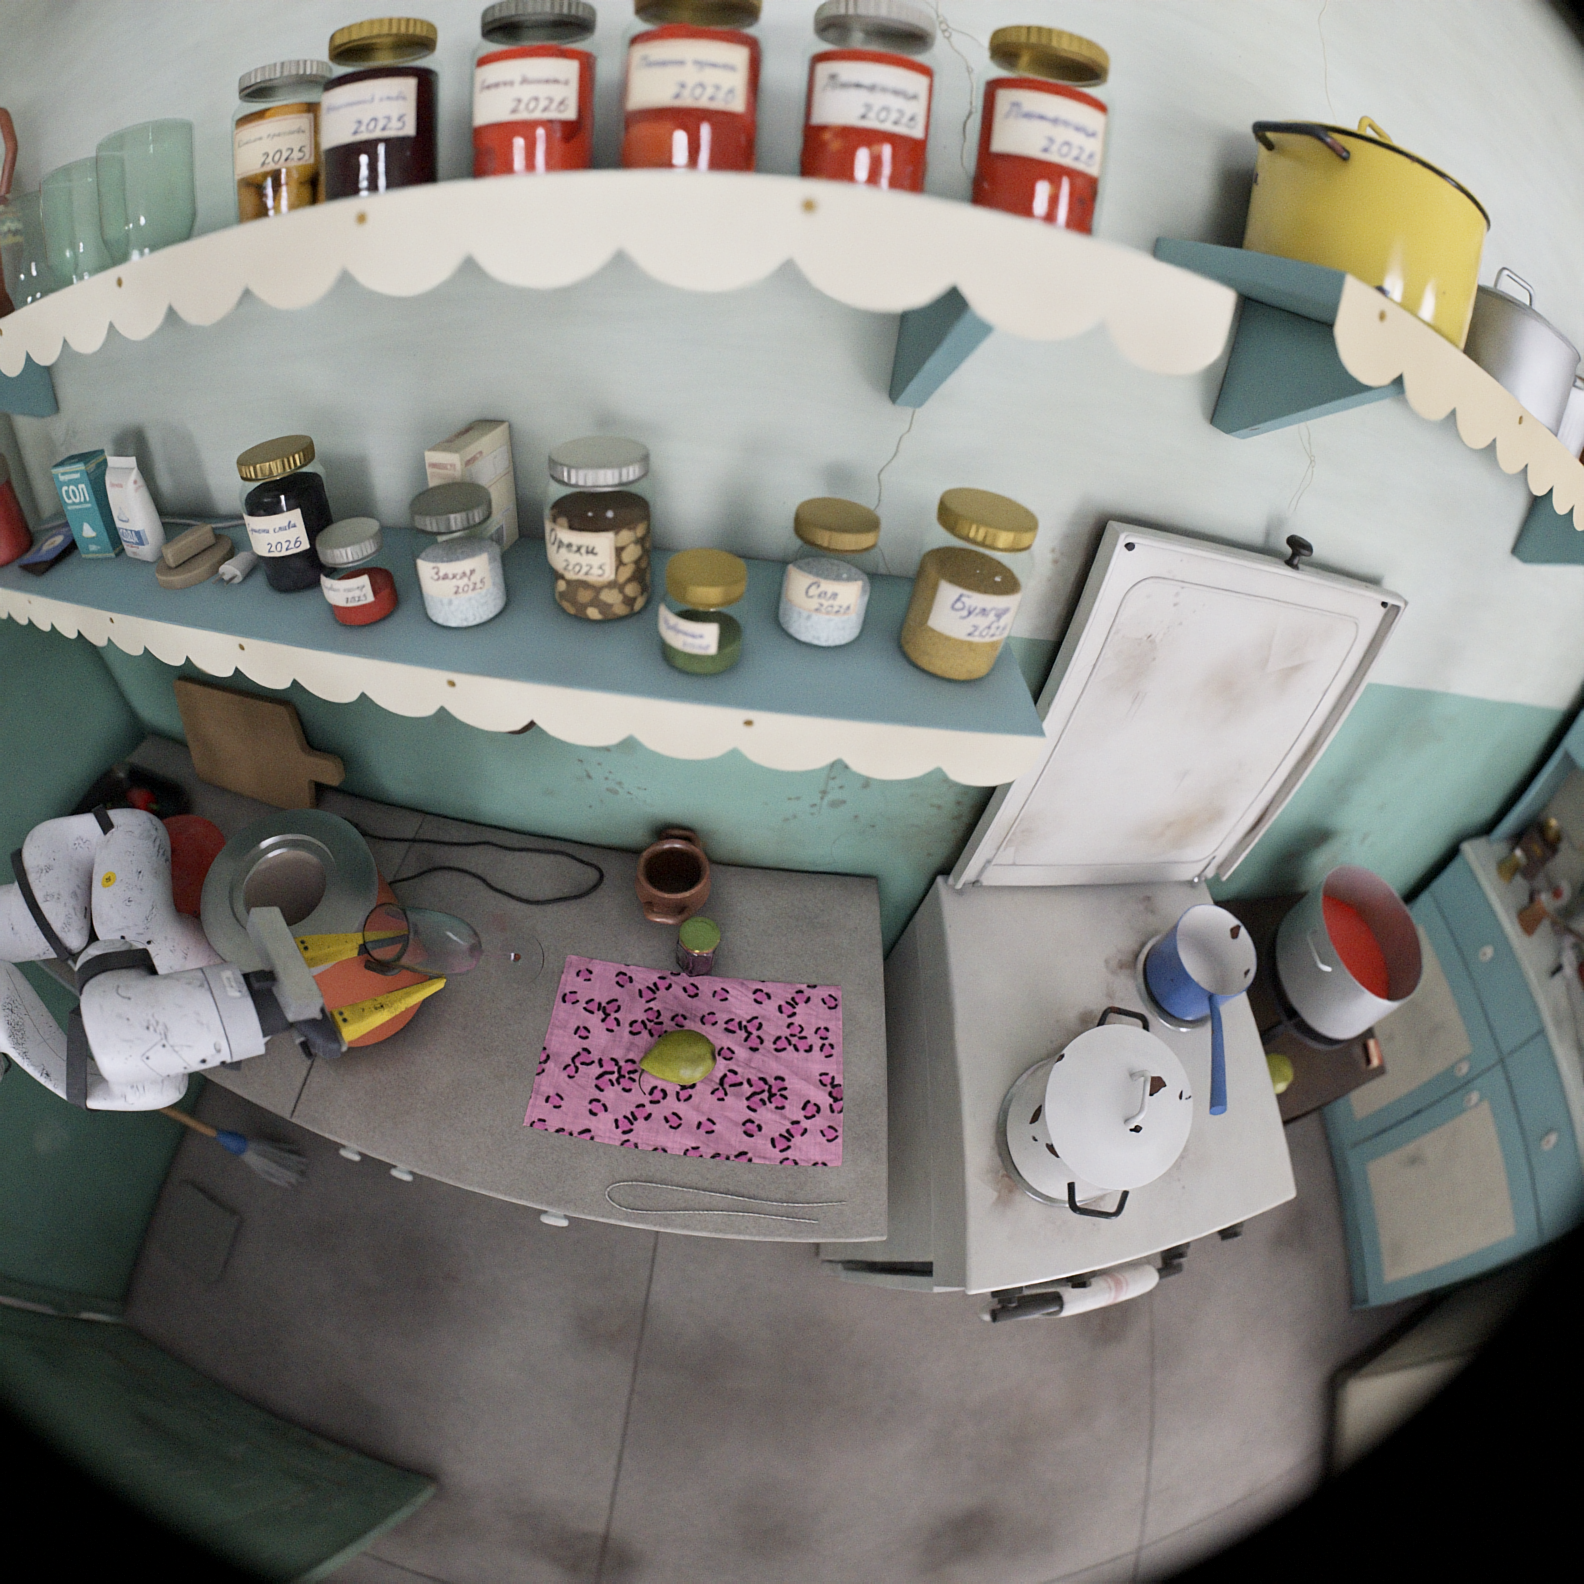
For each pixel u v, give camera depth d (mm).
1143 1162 377
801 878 868
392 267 261
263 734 821
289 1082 529
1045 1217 424
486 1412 512
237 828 822
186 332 499
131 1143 680
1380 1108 672
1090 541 544
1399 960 538
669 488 569
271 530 464
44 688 707
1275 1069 554
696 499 572
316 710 817
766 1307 787
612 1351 684
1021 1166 463
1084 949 715
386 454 573
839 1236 460
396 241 253
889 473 536
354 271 262
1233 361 410
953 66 331
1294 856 813
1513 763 628
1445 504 420
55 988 630
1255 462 465
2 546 510
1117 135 334
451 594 456
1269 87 261
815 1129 569
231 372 527
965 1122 538
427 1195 924
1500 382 213
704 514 580
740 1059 643
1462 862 724
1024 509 423
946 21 308
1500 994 464
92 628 486
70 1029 248
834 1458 459
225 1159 842
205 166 392
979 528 394
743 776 778
